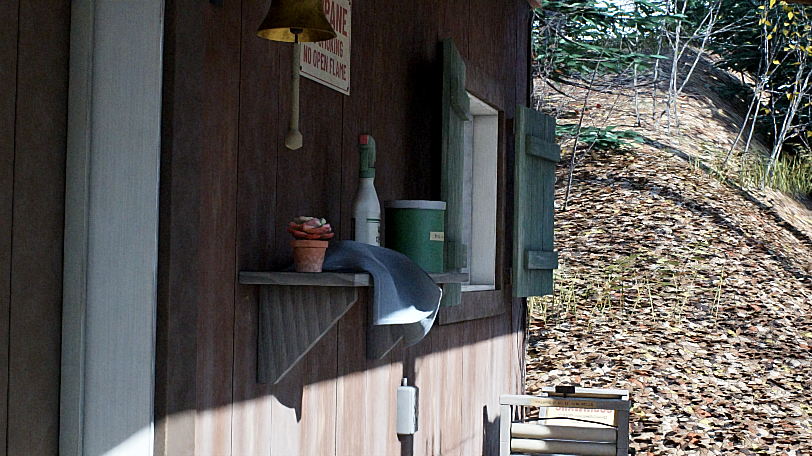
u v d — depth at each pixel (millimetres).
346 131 2559
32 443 1704
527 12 4561
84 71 1772
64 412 1765
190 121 1805
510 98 4271
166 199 1752
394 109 2896
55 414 1760
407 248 2615
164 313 1748
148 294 1748
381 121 2797
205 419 1917
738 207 9911
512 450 3851
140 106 1760
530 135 4126
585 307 7670
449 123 2902
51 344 1748
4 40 1627
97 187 1774
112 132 1770
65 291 1770
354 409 2634
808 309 8280
